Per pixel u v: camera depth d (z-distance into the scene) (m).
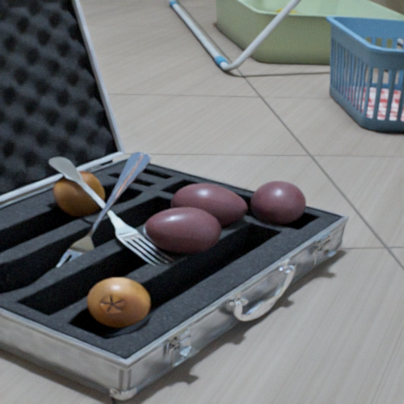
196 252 0.842
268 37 1.797
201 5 2.504
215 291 0.787
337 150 1.332
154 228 0.820
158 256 0.842
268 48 1.816
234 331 0.811
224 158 1.261
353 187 1.187
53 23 1.024
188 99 1.540
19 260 0.824
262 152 1.299
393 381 0.745
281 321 0.834
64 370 0.715
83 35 1.050
